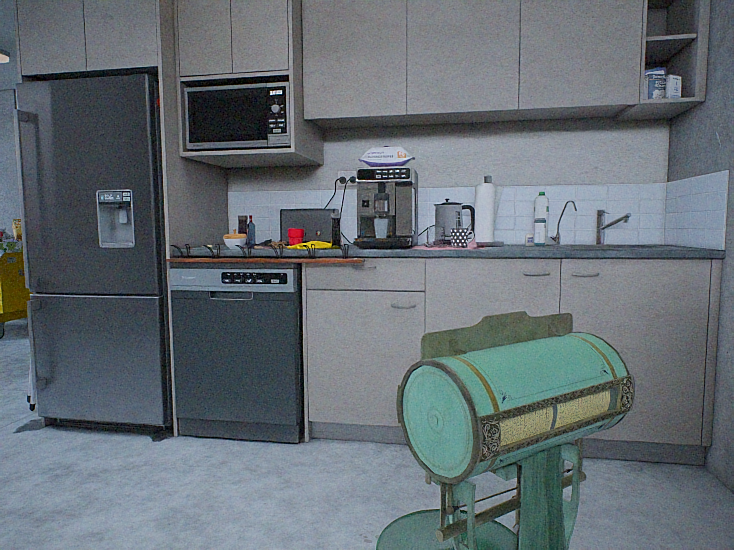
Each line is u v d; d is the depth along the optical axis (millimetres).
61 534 1680
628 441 2171
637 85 2184
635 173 2561
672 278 2035
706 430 2064
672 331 2053
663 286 2043
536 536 1021
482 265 2164
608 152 2575
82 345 2437
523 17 2241
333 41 2400
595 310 2098
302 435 2463
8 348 4295
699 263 2012
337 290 2291
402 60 2351
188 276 2337
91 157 2336
